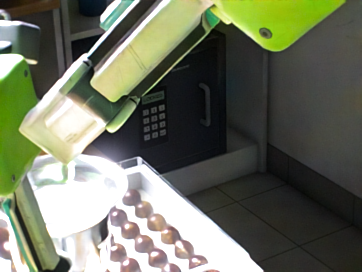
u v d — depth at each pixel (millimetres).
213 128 2945
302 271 2600
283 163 3022
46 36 2513
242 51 3002
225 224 2825
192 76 2825
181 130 2879
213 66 2854
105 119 341
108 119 341
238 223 2827
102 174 748
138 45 314
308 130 2865
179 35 304
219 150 2996
